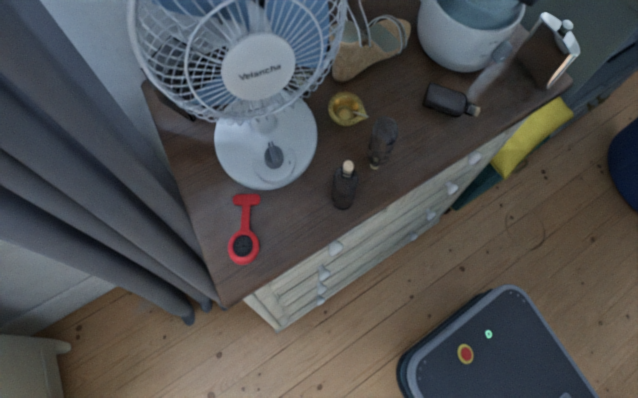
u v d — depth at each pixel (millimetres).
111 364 1192
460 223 1441
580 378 981
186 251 906
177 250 810
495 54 597
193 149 569
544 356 1000
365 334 1260
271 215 530
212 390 1174
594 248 1422
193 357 1210
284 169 531
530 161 1571
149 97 605
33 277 1007
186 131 582
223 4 274
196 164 559
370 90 630
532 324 1033
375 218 688
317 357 1225
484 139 600
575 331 1293
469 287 1341
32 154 419
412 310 1299
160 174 730
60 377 1171
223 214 528
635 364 1257
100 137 480
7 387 890
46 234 552
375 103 619
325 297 1186
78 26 518
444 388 958
